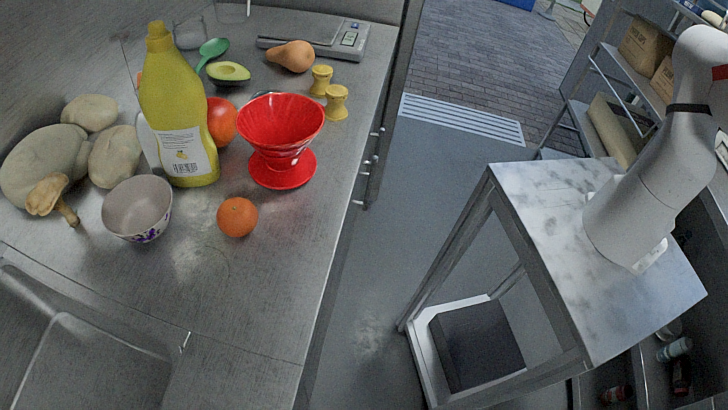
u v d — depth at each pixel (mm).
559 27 4430
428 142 2013
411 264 1456
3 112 362
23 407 316
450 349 983
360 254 1455
